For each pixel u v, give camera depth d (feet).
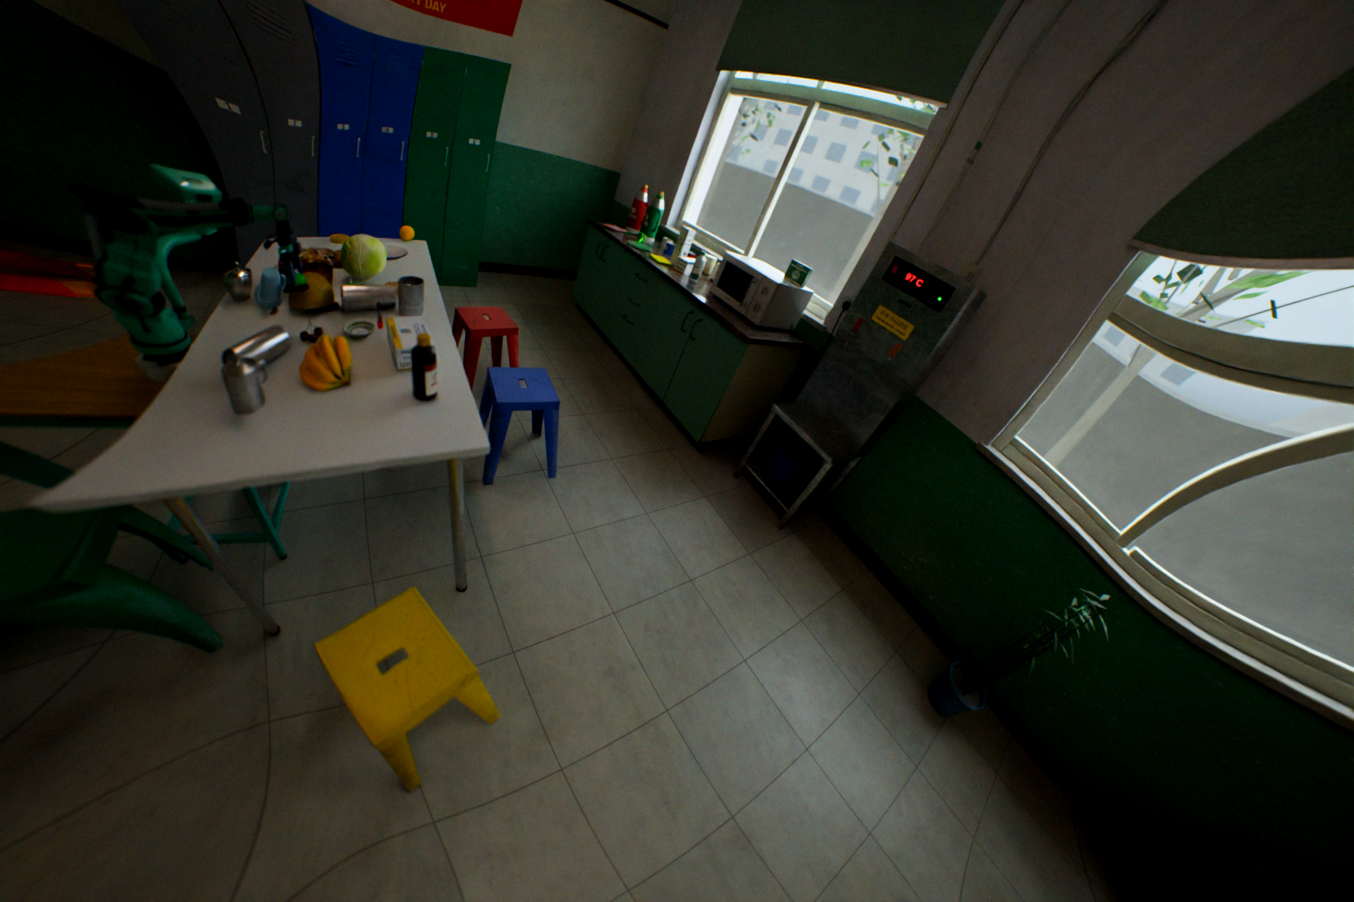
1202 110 2.849
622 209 12.010
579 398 8.051
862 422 6.098
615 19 8.321
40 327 4.305
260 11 4.535
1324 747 2.878
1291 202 2.620
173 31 4.391
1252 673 2.947
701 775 3.546
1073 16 3.304
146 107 5.209
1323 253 2.565
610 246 9.419
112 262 1.852
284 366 2.651
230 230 6.709
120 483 1.459
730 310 7.167
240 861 1.870
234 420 2.085
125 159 5.395
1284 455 2.875
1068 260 3.869
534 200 11.074
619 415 8.061
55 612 1.786
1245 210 2.721
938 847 3.240
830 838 3.231
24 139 5.102
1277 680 2.886
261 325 2.889
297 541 3.819
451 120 7.381
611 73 9.459
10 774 1.959
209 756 2.100
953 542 5.670
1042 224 4.032
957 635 5.647
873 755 4.144
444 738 3.056
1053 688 4.310
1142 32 3.034
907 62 4.774
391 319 3.288
